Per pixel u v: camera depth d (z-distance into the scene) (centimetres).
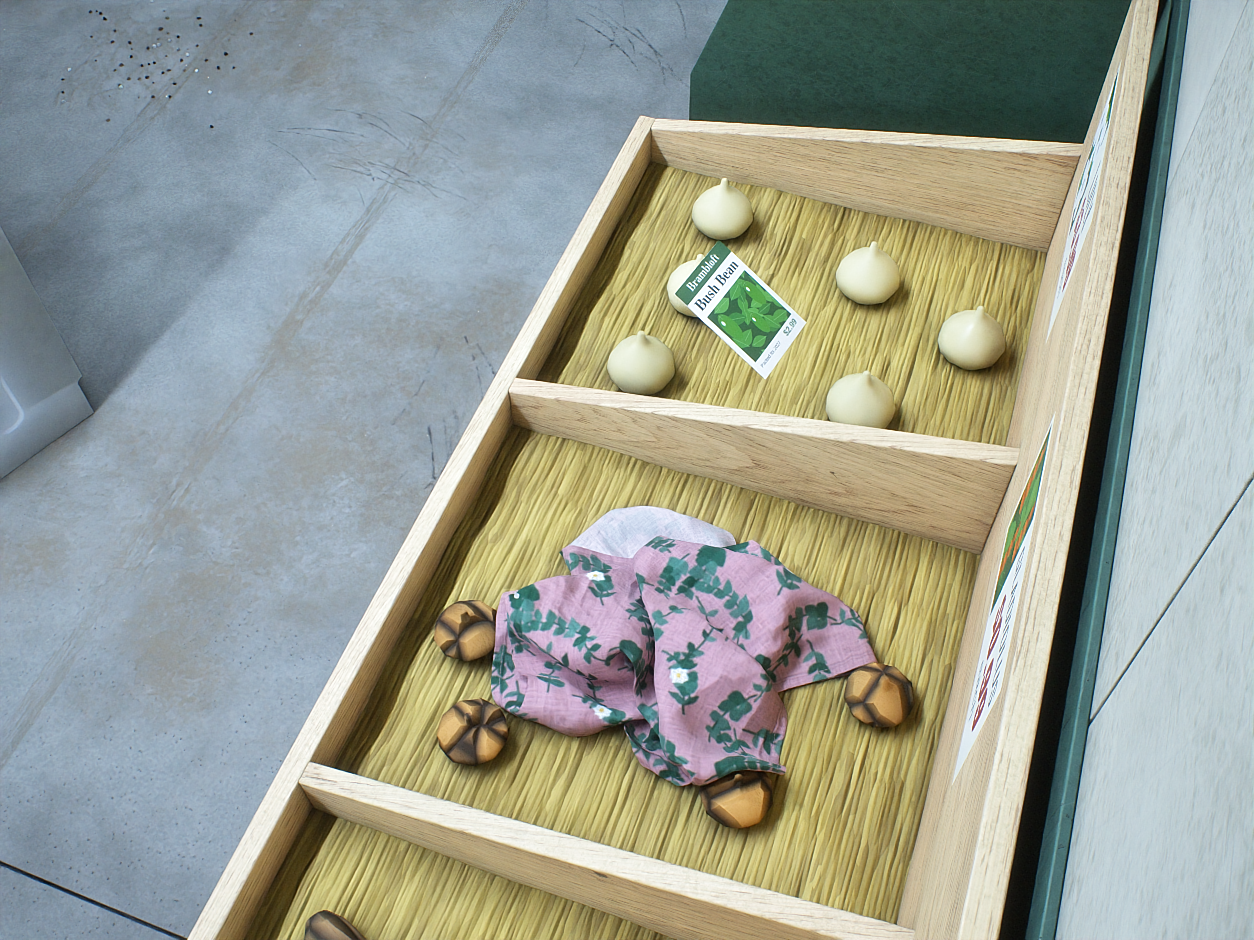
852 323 119.2
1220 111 70.4
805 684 96.5
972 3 120.4
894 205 126.7
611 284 122.8
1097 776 55.3
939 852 72.2
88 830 163.2
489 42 266.4
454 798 91.4
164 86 258.9
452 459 104.3
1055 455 71.5
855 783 91.7
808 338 117.8
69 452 201.1
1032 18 119.5
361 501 194.7
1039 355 100.3
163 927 155.6
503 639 97.2
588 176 239.9
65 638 180.6
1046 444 76.0
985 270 123.2
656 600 96.5
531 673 95.4
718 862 88.2
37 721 172.7
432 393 207.7
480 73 259.8
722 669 92.3
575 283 119.2
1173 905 39.1
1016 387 114.5
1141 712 50.6
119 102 255.9
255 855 84.3
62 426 202.1
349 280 223.8
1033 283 122.3
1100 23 117.4
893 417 112.1
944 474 97.1
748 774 89.2
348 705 92.6
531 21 270.8
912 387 114.3
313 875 87.8
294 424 204.1
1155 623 52.9
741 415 101.8
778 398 113.5
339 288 222.6
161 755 169.6
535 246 228.4
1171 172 83.2
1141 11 97.7
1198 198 70.2
